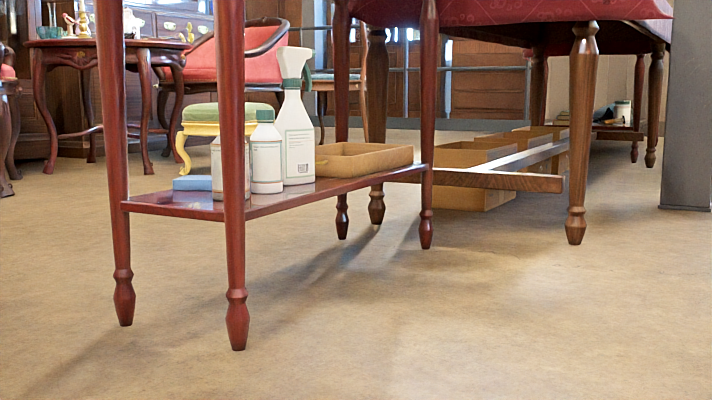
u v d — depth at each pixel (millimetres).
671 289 1406
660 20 2750
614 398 917
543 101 3844
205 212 1073
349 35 1779
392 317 1239
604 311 1270
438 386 955
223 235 1921
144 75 3136
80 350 1088
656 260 1638
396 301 1331
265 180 1220
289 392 937
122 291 1180
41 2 3961
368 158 1486
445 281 1466
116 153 1141
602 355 1063
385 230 1983
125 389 948
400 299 1344
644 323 1206
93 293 1386
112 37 1109
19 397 924
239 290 1065
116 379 980
